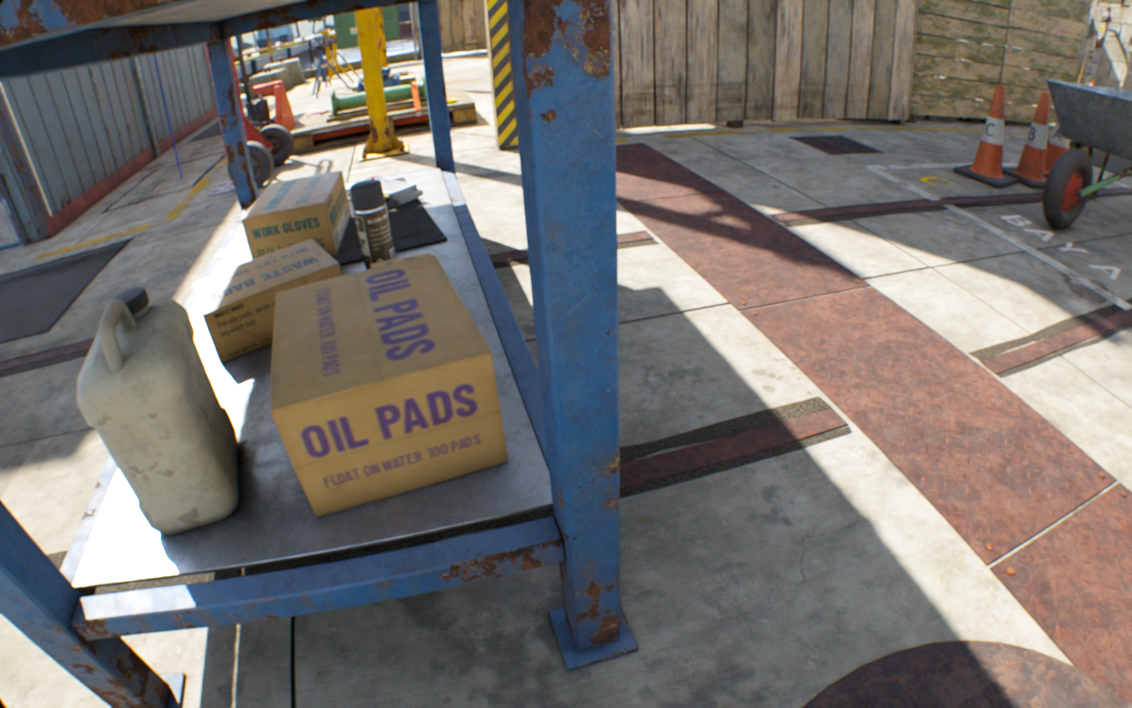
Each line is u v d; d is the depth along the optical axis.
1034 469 0.958
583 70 0.378
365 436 0.625
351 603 0.594
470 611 0.818
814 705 0.657
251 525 0.637
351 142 3.504
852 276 1.660
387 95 3.574
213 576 0.848
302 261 1.035
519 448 0.747
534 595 0.841
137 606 0.529
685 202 2.211
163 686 0.644
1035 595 0.732
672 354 1.358
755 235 1.926
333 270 1.014
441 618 0.807
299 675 0.713
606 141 0.409
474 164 2.814
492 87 2.871
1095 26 5.436
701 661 0.735
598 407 0.534
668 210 2.141
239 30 1.454
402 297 0.755
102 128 3.320
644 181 2.446
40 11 0.253
